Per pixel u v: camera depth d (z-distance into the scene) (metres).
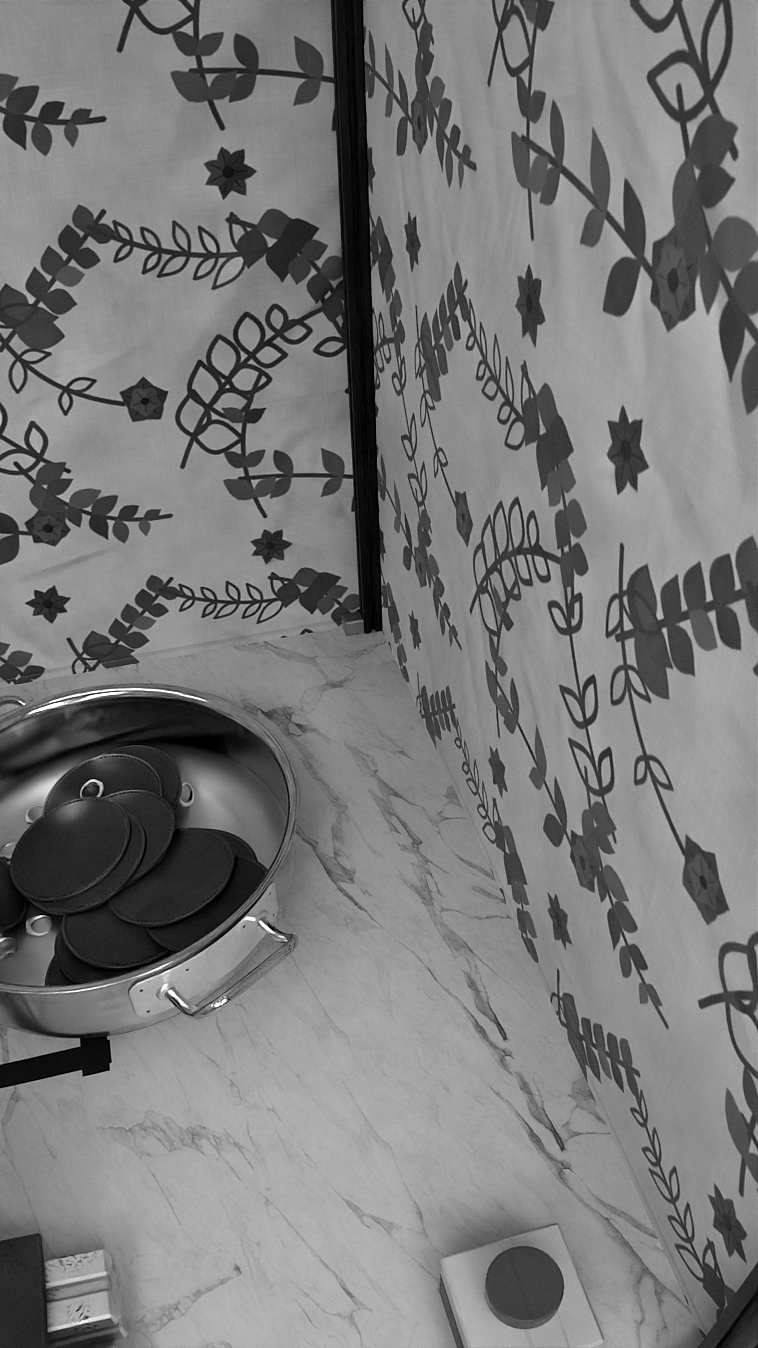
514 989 0.709
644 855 0.496
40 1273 0.516
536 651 0.593
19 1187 0.599
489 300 0.561
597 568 0.486
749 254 0.321
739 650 0.375
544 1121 0.633
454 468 0.686
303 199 0.777
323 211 0.787
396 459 0.843
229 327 0.824
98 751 0.862
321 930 0.750
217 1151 0.620
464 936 0.744
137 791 0.815
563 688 0.561
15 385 0.804
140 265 0.774
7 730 0.804
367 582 0.997
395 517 0.887
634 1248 0.569
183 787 0.859
